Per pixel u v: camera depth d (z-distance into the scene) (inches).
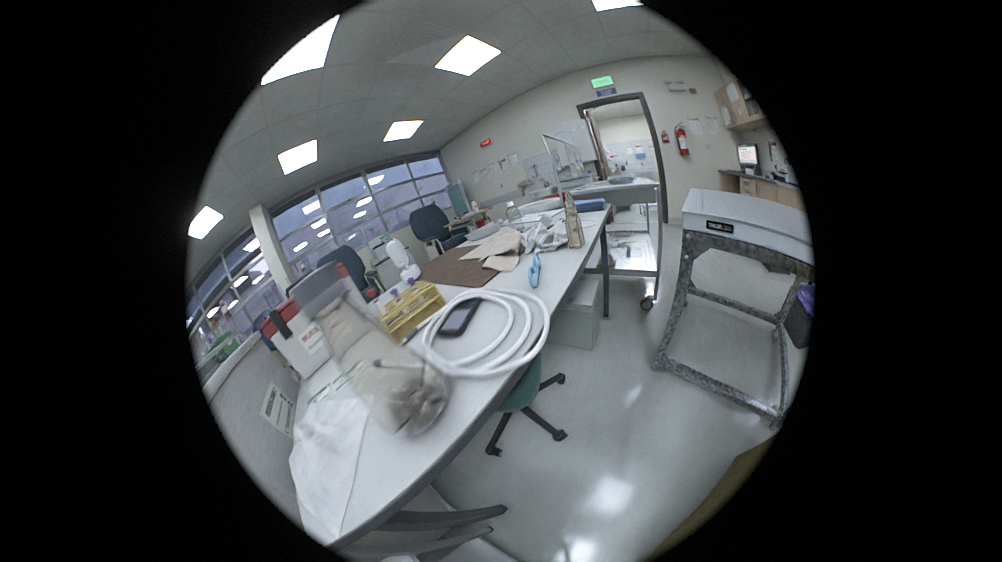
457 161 151.93
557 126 88.56
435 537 7.29
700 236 12.02
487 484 18.67
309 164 54.05
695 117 31.37
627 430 19.43
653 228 81.16
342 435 5.22
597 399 27.06
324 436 4.91
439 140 129.89
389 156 114.82
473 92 70.64
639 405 22.03
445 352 9.83
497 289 13.65
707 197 14.79
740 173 21.37
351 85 26.30
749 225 5.80
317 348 11.82
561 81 64.64
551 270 14.36
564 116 81.41
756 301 17.11
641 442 16.38
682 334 28.20
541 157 109.16
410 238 146.87
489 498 16.20
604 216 23.81
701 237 11.94
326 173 76.80
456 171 160.18
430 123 92.92
